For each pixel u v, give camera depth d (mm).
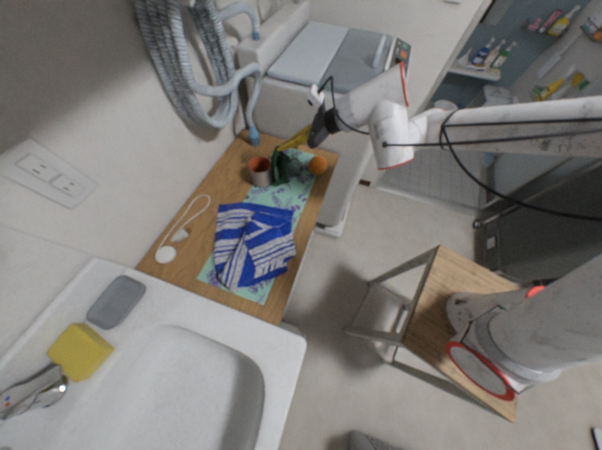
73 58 318
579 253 885
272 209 645
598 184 893
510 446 983
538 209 253
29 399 334
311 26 829
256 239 555
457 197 1725
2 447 345
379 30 887
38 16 275
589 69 1367
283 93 662
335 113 418
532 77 1827
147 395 497
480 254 1474
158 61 416
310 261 1395
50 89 305
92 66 342
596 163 1100
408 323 573
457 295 584
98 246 444
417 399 1055
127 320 447
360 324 1216
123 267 493
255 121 806
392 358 1039
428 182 1795
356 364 1117
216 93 488
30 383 327
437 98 2366
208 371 528
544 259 1004
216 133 704
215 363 534
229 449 460
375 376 1095
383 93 365
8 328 342
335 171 892
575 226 914
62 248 379
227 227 591
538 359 290
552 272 1045
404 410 1031
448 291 613
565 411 1057
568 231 934
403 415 1021
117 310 452
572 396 1089
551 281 1167
